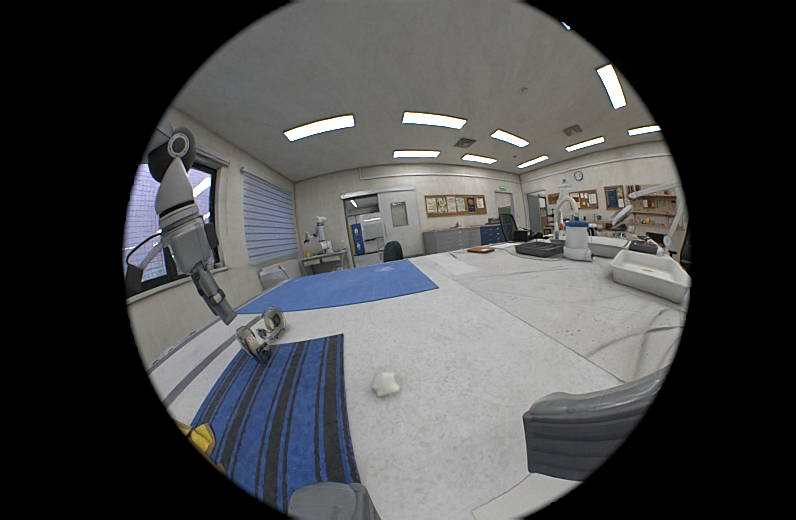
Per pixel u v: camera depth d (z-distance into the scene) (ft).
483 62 1.962
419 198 13.070
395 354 0.704
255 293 5.314
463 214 14.151
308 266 11.955
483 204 14.466
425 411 0.365
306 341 0.799
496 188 14.582
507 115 4.975
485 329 0.769
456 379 0.489
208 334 0.573
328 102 3.708
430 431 0.282
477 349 0.633
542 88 2.101
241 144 3.262
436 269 2.259
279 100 2.393
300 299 1.615
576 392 0.183
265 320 0.776
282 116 3.306
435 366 0.587
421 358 0.653
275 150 5.319
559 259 1.593
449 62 2.289
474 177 13.824
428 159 11.807
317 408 0.346
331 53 1.373
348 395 0.445
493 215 14.981
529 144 7.518
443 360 0.615
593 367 0.212
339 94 3.453
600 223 5.648
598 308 0.470
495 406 0.313
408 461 0.178
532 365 0.417
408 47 1.677
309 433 0.226
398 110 5.296
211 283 0.280
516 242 3.700
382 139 7.886
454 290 1.416
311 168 9.174
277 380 0.433
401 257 4.086
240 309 1.266
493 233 11.888
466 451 0.183
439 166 12.917
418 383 0.504
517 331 0.663
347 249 12.133
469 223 14.482
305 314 1.226
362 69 2.453
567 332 0.475
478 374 0.484
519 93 3.041
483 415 0.295
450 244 11.169
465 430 0.259
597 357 0.233
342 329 0.975
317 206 11.326
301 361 0.609
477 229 11.477
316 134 5.630
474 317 0.917
